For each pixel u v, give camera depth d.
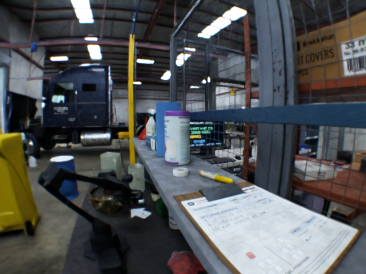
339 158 3.289
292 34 0.483
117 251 0.594
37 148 5.063
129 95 3.488
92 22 9.825
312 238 0.196
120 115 25.956
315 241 0.187
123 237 0.693
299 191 1.627
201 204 0.340
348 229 0.185
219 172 0.566
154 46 5.387
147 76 23.361
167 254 0.616
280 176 0.559
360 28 0.341
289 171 0.528
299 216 0.265
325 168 0.549
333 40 0.434
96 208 0.852
